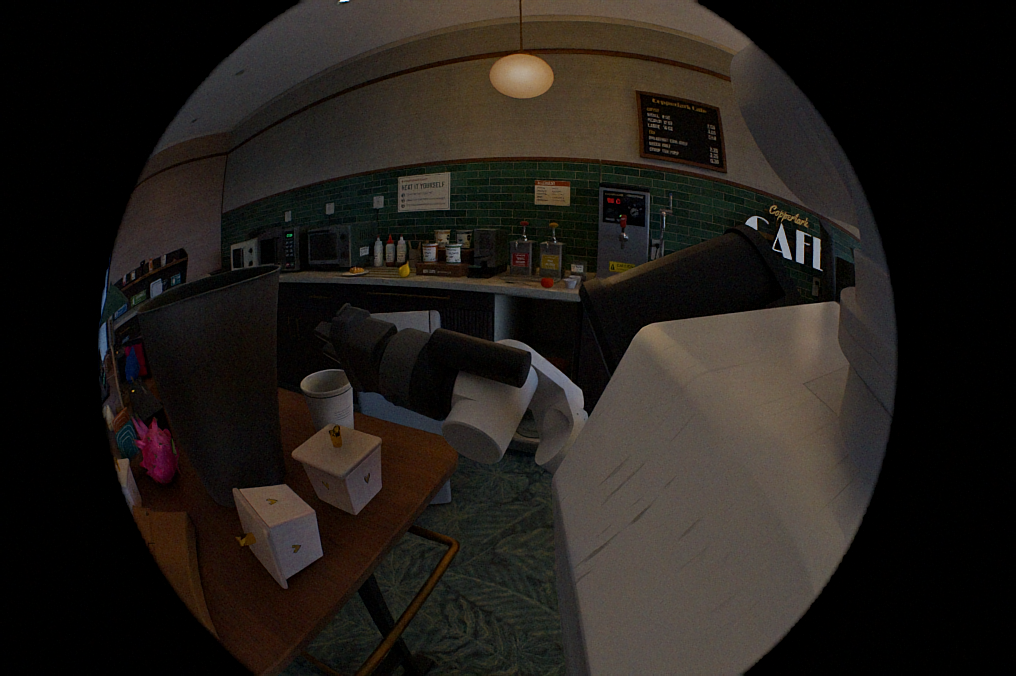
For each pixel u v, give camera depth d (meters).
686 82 1.566
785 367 0.088
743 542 0.052
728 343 0.112
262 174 2.875
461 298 1.900
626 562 0.076
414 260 2.283
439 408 0.404
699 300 0.214
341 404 0.555
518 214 2.251
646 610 0.060
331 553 0.376
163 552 0.206
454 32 1.900
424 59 2.051
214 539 0.329
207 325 0.325
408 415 1.531
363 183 2.530
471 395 0.374
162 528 0.252
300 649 0.231
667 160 1.816
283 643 0.221
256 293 0.379
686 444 0.085
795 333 0.109
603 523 0.093
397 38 1.955
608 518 0.093
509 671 0.880
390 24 1.653
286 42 1.329
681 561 0.063
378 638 0.971
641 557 0.073
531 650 0.972
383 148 2.397
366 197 2.558
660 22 1.321
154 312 0.272
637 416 0.110
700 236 1.909
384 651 0.294
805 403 0.069
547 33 1.730
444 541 0.483
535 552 1.449
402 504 0.478
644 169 1.899
